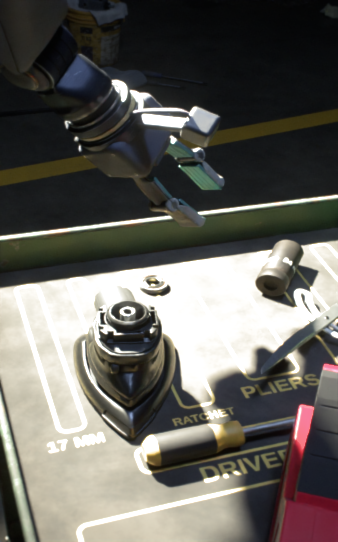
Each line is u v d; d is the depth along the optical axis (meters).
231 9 4.120
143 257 0.907
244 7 4.159
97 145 0.652
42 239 0.854
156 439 0.650
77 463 0.658
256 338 0.801
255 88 3.286
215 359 0.772
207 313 0.829
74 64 0.616
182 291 0.859
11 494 1.186
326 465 0.496
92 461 0.661
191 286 0.866
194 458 0.661
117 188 2.552
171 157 2.747
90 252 0.889
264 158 2.779
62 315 0.814
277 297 0.859
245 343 0.794
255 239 0.951
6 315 0.809
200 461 0.666
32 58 0.561
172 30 3.810
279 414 0.717
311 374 0.761
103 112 0.634
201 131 0.603
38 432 0.683
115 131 0.644
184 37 3.740
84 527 0.608
